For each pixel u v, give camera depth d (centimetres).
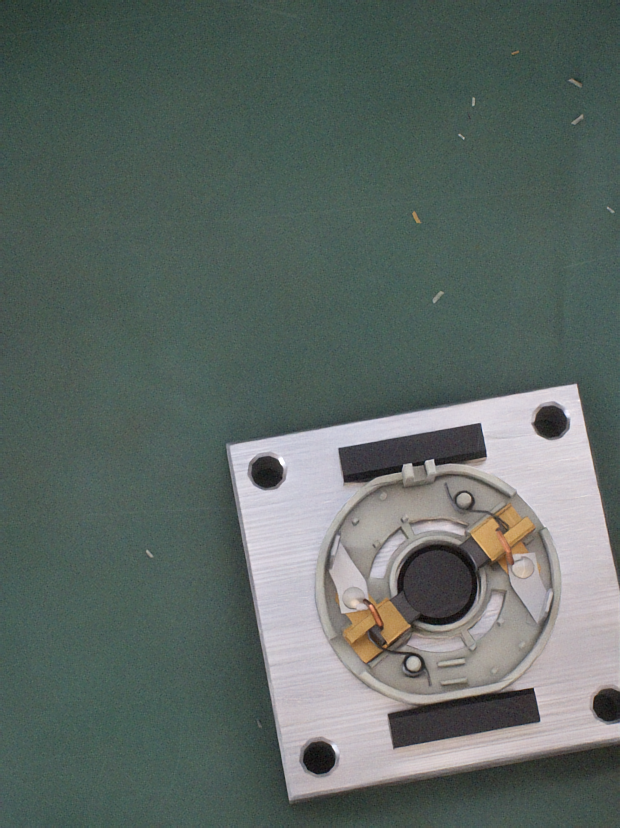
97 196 42.4
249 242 42.2
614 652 39.6
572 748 39.3
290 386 41.7
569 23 43.0
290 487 40.1
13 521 41.3
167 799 40.3
